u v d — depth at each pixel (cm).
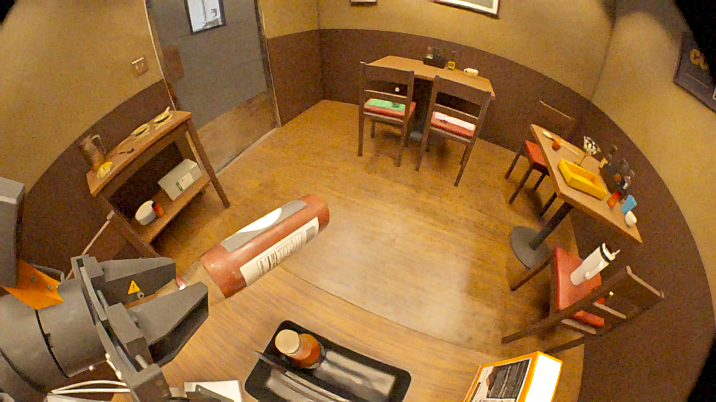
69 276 30.7
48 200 49.0
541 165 125.4
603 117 100.3
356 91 270.5
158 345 9.3
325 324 40.4
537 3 92.1
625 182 55.2
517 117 189.7
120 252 110.7
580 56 99.0
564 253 75.5
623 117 71.9
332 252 137.3
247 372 33.1
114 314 7.1
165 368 30.2
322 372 33.8
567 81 127.1
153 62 90.5
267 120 227.6
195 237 144.0
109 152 86.9
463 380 30.9
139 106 96.0
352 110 272.2
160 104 110.5
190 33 104.9
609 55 69.6
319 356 29.6
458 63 186.1
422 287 120.3
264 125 226.6
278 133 236.5
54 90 33.6
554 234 138.5
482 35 151.4
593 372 52.5
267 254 18.4
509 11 116.7
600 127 106.7
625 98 64.3
